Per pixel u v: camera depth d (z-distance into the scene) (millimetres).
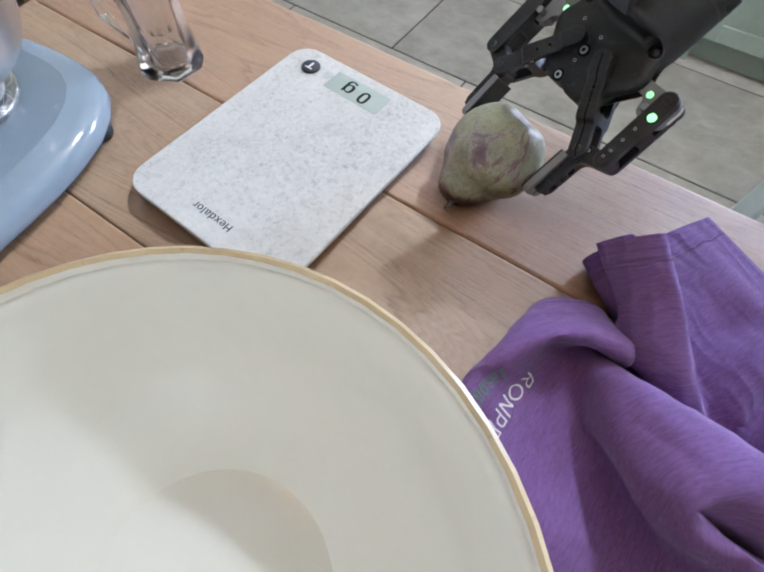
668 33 291
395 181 413
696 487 231
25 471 253
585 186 411
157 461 284
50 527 257
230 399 282
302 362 263
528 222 392
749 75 1829
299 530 277
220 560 270
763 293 350
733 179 1584
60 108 404
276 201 380
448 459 209
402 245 381
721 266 363
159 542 274
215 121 423
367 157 403
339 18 2010
